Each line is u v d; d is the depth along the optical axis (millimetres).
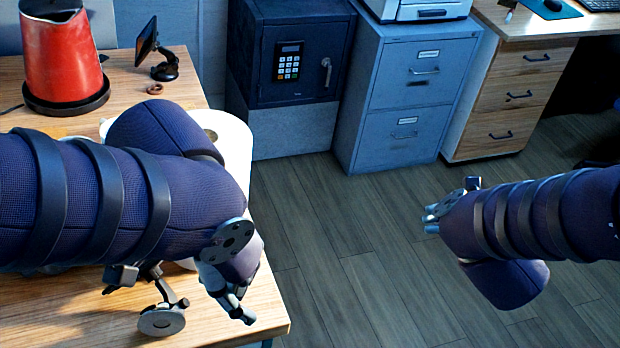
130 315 838
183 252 374
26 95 1172
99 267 895
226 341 835
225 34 2489
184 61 1388
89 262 318
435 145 2575
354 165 2470
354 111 2336
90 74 1158
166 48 1288
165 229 346
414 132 2458
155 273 829
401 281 2092
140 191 328
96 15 1338
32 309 824
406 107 2341
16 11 1268
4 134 284
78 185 293
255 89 2228
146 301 859
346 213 2325
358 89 2271
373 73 2143
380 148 2454
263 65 2166
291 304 1952
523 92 2427
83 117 1173
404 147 2507
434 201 2452
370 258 2157
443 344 1910
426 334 1931
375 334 1904
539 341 1970
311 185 2427
